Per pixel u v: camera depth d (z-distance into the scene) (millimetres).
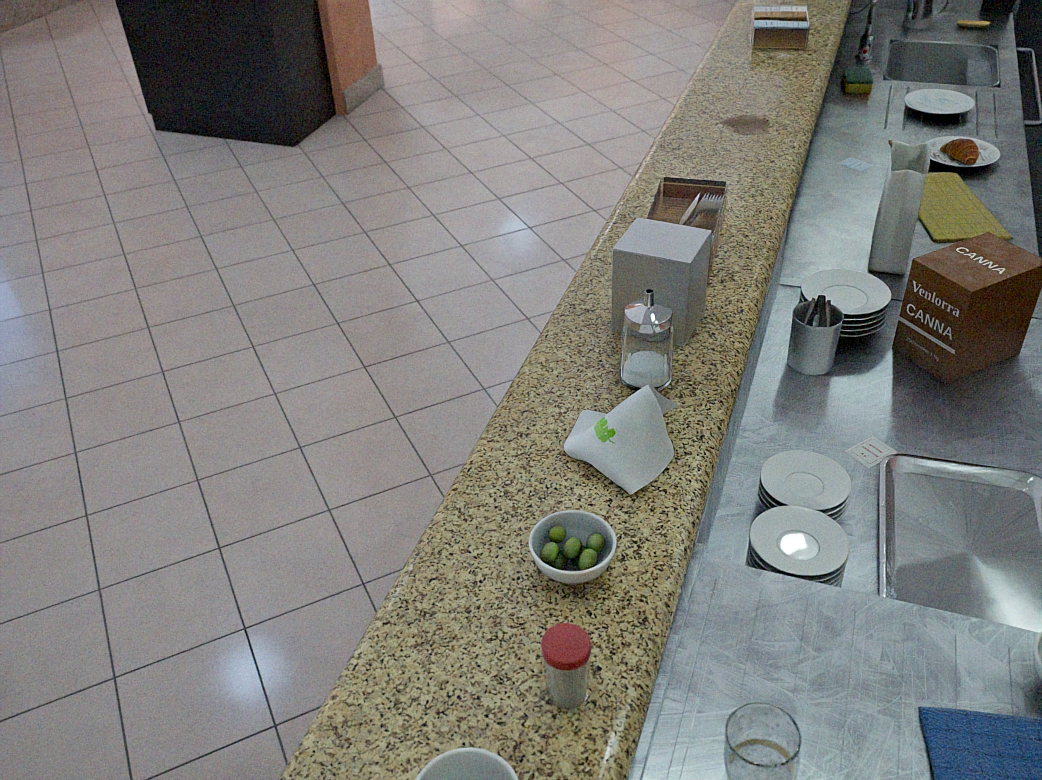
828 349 1540
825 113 2413
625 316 1248
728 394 1290
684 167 1834
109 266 3866
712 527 1303
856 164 2174
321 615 2423
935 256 1518
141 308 3609
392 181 4390
